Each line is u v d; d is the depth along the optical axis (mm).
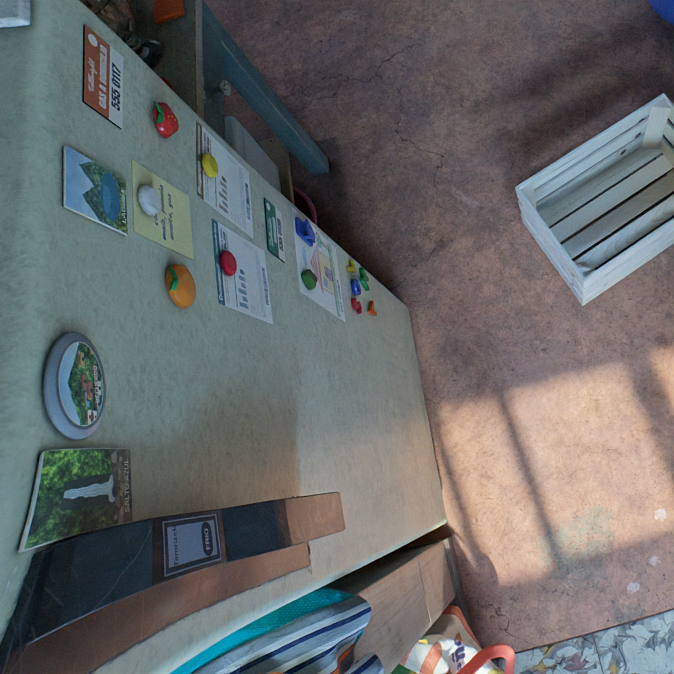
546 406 1689
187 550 445
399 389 1396
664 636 1484
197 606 485
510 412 1686
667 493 1605
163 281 577
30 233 424
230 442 623
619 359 1728
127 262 524
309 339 928
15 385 386
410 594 1133
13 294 406
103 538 393
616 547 1563
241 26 2170
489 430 1672
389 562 1296
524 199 1609
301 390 848
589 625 1499
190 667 717
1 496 366
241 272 755
